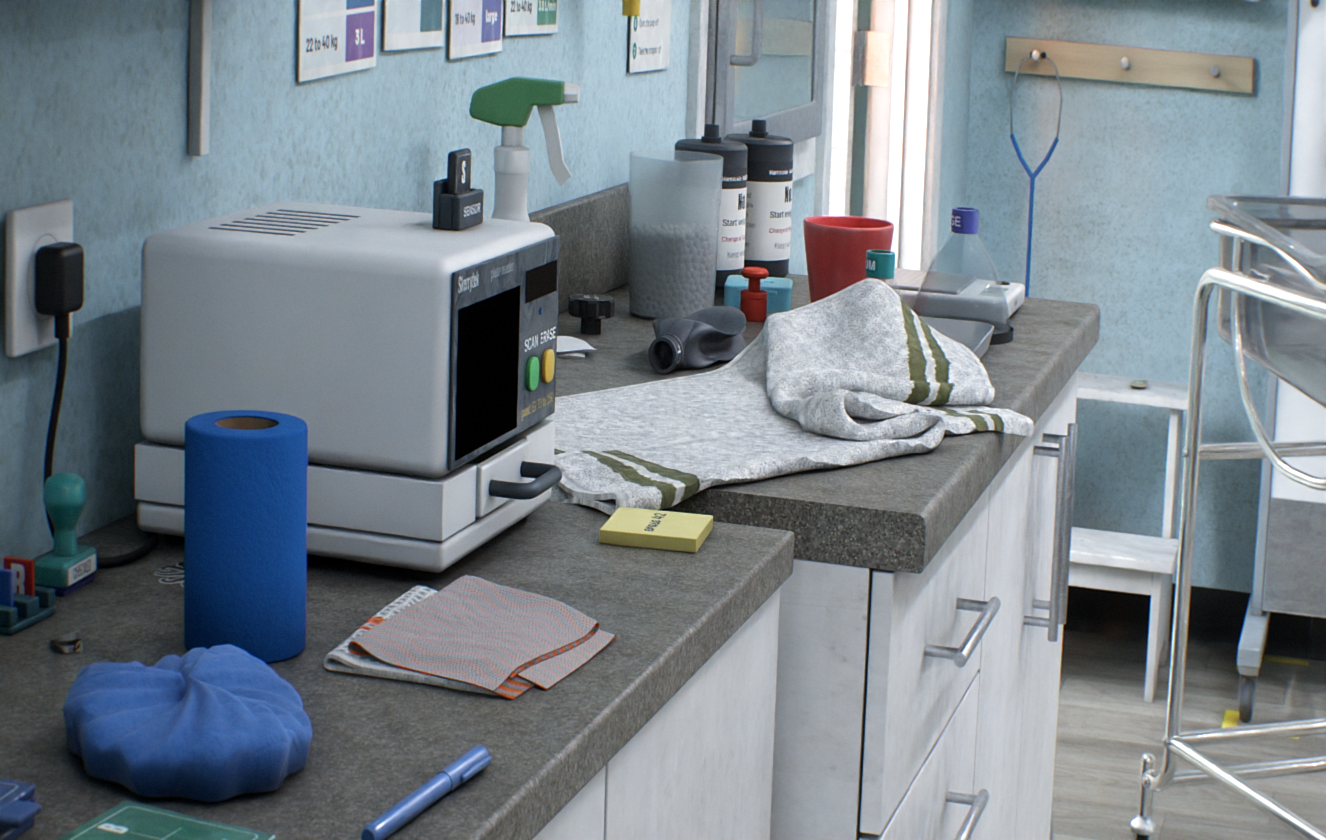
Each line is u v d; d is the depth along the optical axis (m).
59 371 1.729
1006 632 2.674
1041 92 5.498
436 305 1.729
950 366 2.461
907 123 5.075
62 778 1.341
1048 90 5.493
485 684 1.528
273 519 1.551
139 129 1.887
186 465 1.562
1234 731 4.084
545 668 1.571
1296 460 5.119
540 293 1.905
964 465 2.181
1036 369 2.651
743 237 3.027
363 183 2.317
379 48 2.329
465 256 1.767
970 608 2.324
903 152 5.085
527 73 2.731
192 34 1.952
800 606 2.030
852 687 2.025
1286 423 5.115
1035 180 5.527
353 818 1.313
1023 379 2.590
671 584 1.797
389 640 1.574
